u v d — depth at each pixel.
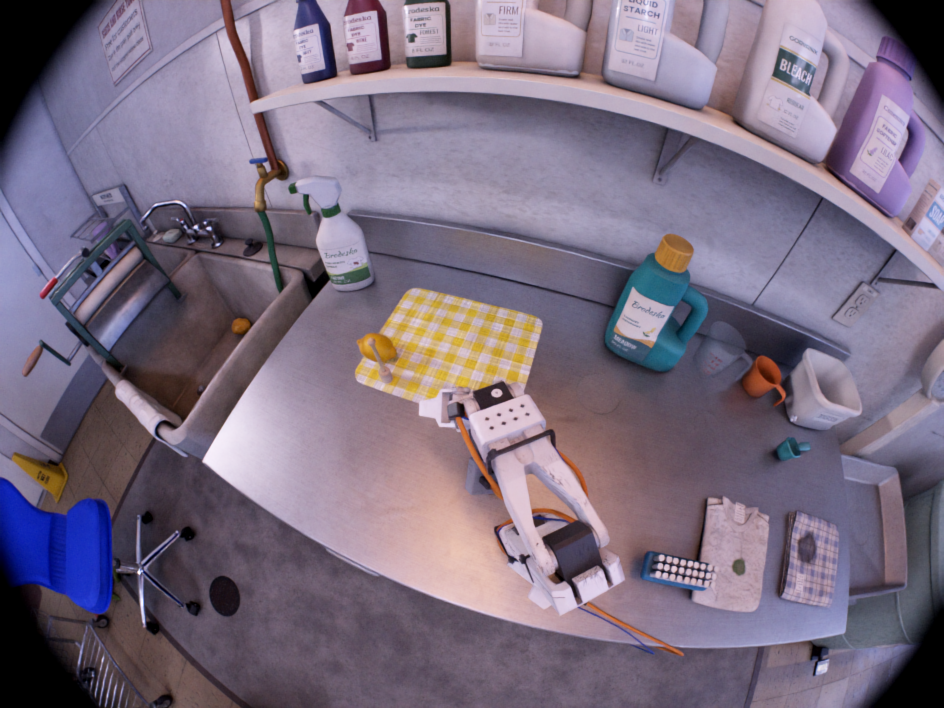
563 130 0.432
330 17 0.336
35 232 0.696
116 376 0.554
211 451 0.450
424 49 0.299
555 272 0.640
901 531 0.365
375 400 0.526
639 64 0.230
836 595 0.268
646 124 0.377
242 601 0.915
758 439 0.473
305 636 0.877
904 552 0.319
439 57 0.309
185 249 0.880
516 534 0.290
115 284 0.578
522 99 0.411
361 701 0.742
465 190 0.578
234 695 0.637
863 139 0.158
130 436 1.286
